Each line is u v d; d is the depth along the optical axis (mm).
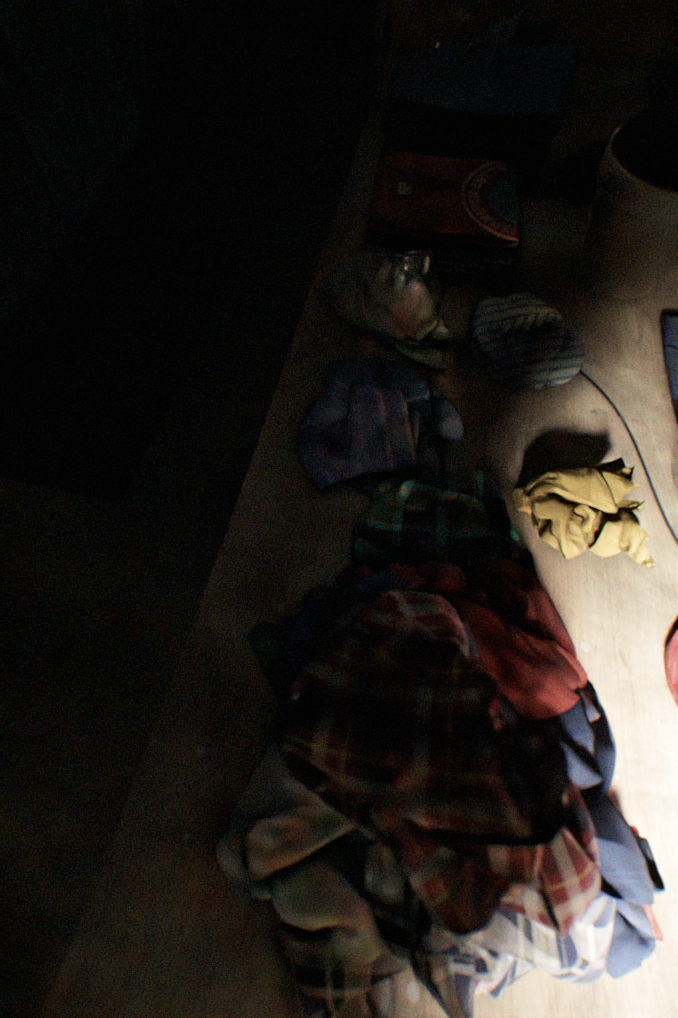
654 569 786
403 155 1138
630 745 662
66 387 2062
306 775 406
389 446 774
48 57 2250
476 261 1083
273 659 625
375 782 339
